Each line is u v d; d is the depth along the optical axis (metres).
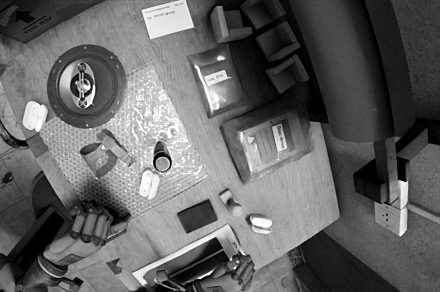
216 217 0.576
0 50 0.372
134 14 0.441
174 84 0.495
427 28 0.239
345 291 1.160
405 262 0.471
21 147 0.440
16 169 1.086
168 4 0.452
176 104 0.506
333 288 1.341
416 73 0.293
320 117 0.546
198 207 0.558
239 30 0.451
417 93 0.308
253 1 0.444
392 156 0.230
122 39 0.446
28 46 0.392
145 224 0.543
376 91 0.183
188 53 0.489
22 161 1.089
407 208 0.411
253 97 0.548
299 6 0.197
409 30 0.269
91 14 0.416
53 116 0.439
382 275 0.592
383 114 0.189
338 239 0.811
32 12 0.303
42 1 0.293
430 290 0.393
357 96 0.195
